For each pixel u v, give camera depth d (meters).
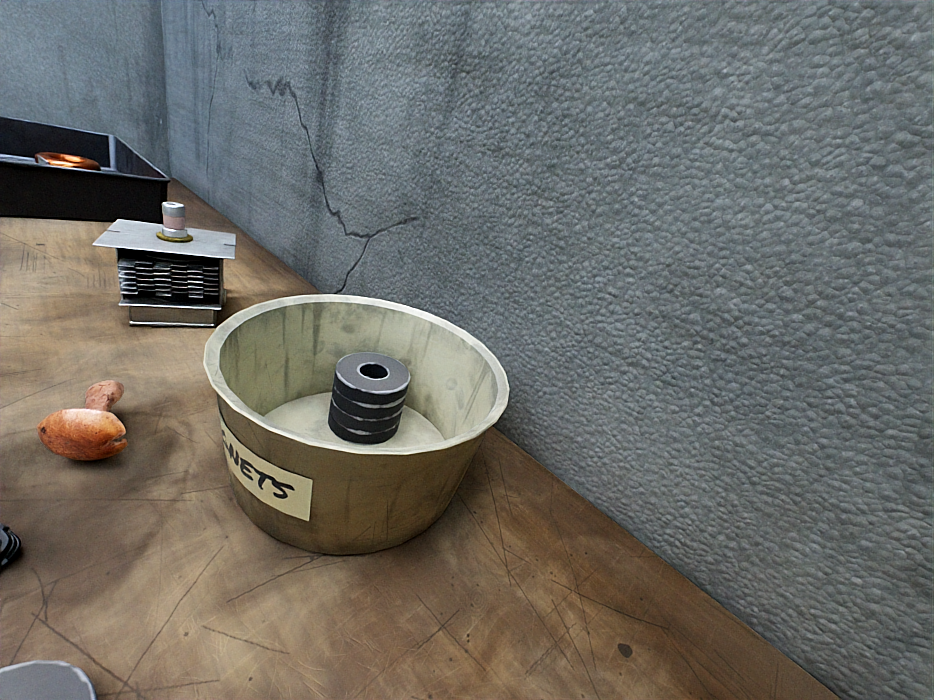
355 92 0.415
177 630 0.164
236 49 0.589
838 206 0.186
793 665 0.221
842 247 0.187
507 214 0.311
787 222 0.199
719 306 0.224
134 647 0.156
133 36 0.777
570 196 0.274
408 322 0.317
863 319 0.186
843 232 0.186
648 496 0.269
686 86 0.219
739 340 0.220
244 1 0.549
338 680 0.163
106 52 0.762
